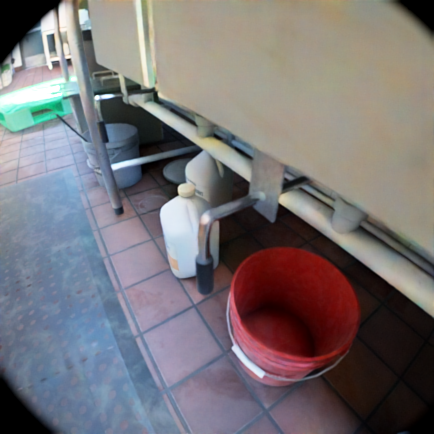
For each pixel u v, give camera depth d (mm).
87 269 744
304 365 383
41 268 732
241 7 149
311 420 476
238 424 469
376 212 127
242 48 164
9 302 636
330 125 131
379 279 780
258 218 996
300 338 617
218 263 804
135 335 608
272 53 145
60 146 1464
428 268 557
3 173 1198
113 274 748
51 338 567
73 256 780
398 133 103
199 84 227
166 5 223
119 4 332
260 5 136
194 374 546
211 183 862
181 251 665
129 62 378
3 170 1223
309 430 460
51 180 1134
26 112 1700
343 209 379
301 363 384
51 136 1595
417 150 99
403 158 105
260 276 591
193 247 671
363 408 490
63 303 647
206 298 704
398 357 580
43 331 578
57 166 1262
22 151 1410
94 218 949
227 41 173
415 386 519
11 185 1102
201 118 664
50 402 451
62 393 472
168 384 523
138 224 933
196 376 541
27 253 785
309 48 123
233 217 994
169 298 696
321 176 149
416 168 102
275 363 406
